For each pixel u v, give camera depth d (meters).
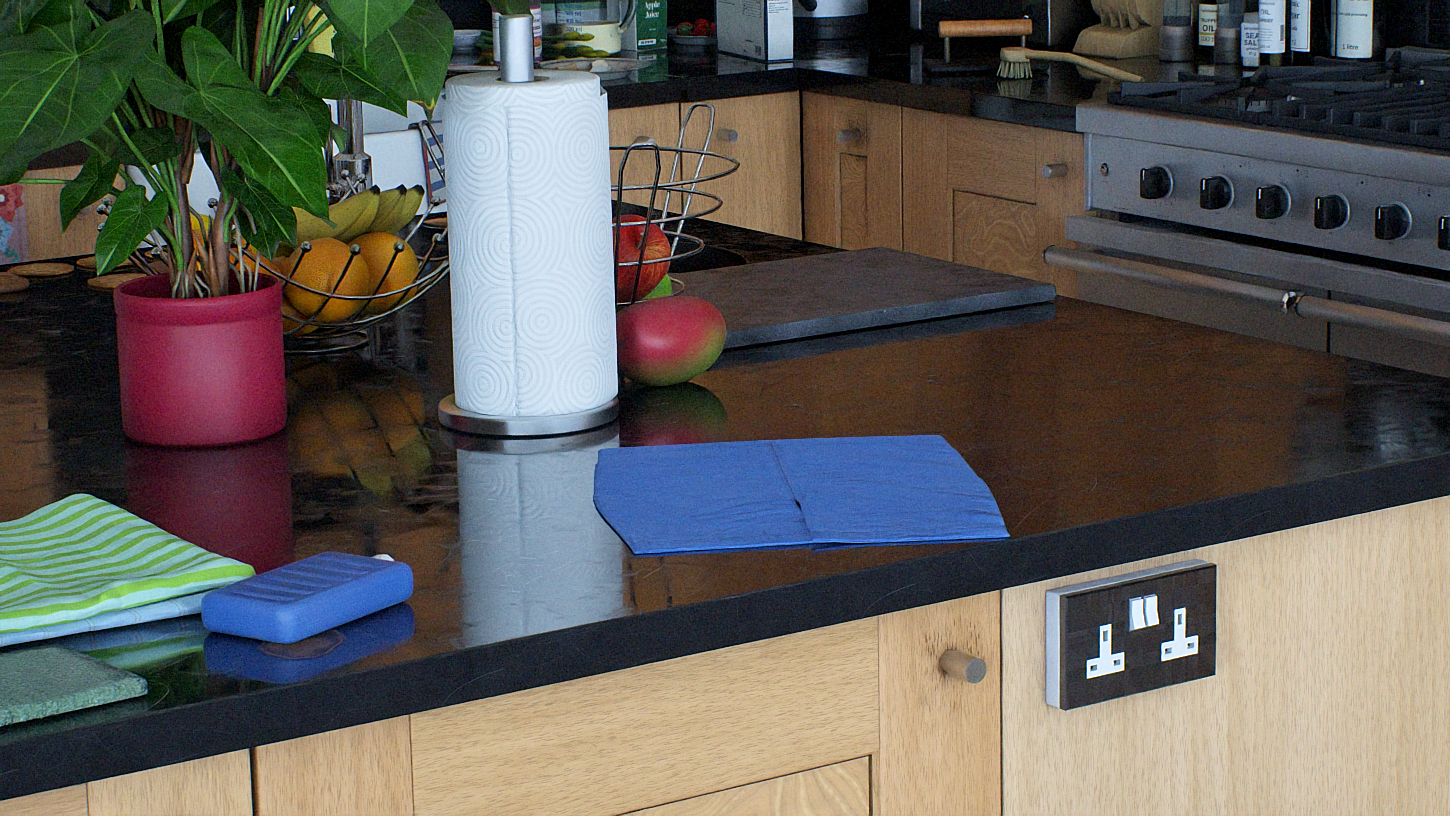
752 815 2.390
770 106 5.288
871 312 3.196
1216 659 2.607
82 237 4.680
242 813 2.151
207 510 2.560
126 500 2.596
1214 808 2.632
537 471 2.661
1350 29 5.050
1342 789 2.708
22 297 3.456
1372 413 2.800
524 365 2.777
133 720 2.058
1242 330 4.523
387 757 2.204
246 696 2.099
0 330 3.284
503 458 2.707
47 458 2.742
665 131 5.186
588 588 2.320
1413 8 5.046
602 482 2.611
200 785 2.131
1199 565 2.557
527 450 2.733
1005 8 5.459
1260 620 2.626
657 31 5.565
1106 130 4.694
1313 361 3.010
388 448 2.751
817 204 5.321
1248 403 2.848
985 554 2.414
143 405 2.771
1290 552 2.632
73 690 2.072
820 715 2.400
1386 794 2.738
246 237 2.805
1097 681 2.509
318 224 3.174
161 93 2.668
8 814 2.061
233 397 2.764
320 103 2.770
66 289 3.496
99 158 2.751
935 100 5.004
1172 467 2.629
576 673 2.234
